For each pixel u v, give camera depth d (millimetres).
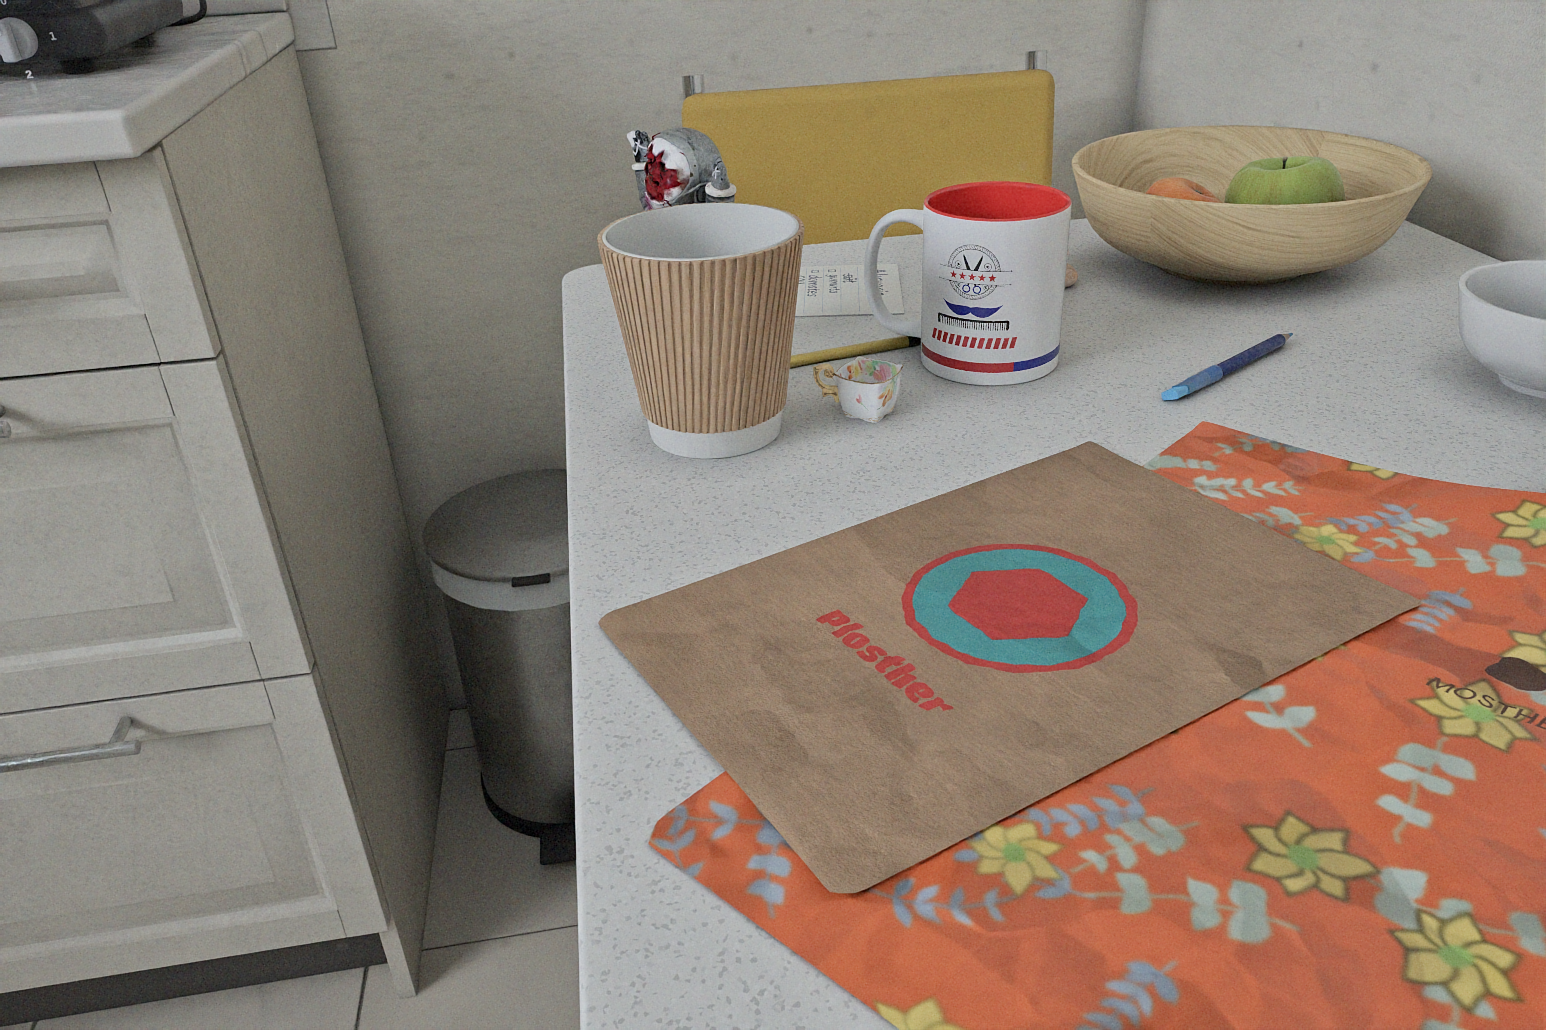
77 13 839
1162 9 1292
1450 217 896
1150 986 323
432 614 1564
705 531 549
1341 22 996
